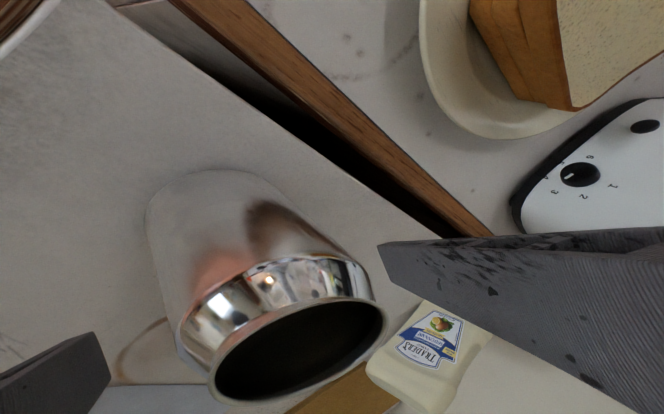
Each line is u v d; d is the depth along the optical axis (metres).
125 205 0.168
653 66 0.293
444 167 0.252
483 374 0.503
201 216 0.129
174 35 0.408
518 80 0.205
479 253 0.051
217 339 0.094
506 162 0.284
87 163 0.151
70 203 0.157
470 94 0.202
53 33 0.125
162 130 0.156
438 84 0.183
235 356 0.133
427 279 0.069
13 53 0.125
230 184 0.152
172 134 0.159
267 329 0.151
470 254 0.053
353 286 0.107
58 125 0.139
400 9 0.169
